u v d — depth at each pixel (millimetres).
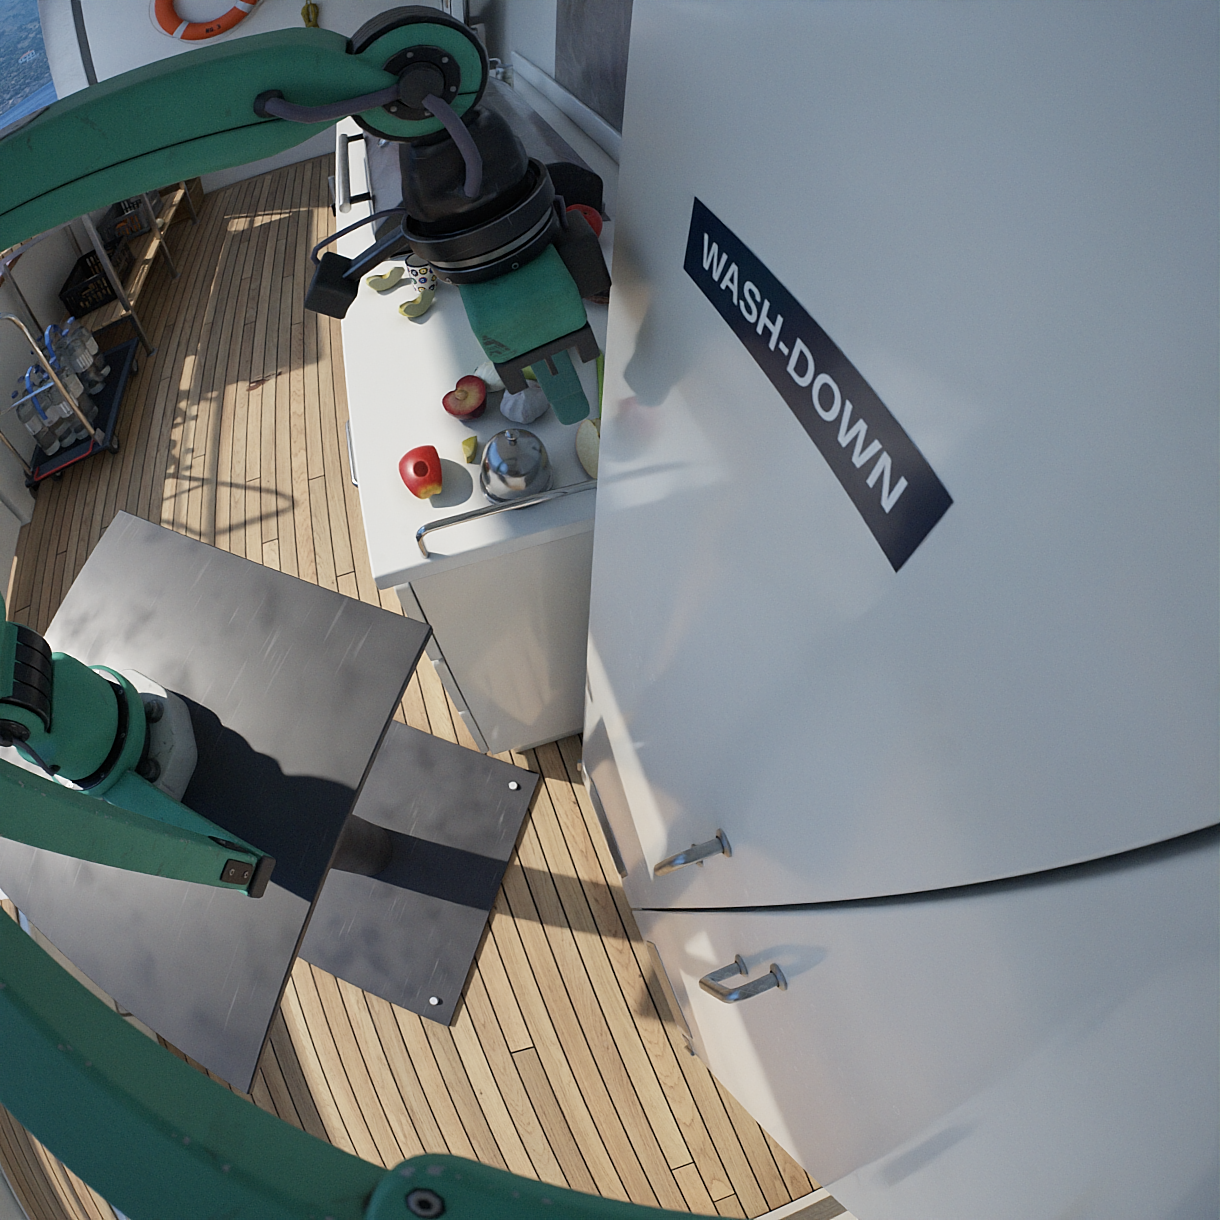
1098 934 105
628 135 223
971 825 152
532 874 1336
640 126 210
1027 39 59
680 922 678
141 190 136
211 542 1682
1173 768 84
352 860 1094
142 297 2342
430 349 798
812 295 157
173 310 2267
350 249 932
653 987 1229
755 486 230
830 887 256
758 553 244
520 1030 1162
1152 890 89
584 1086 1107
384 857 1263
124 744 447
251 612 627
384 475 690
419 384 764
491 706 1104
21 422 1467
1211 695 74
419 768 1418
